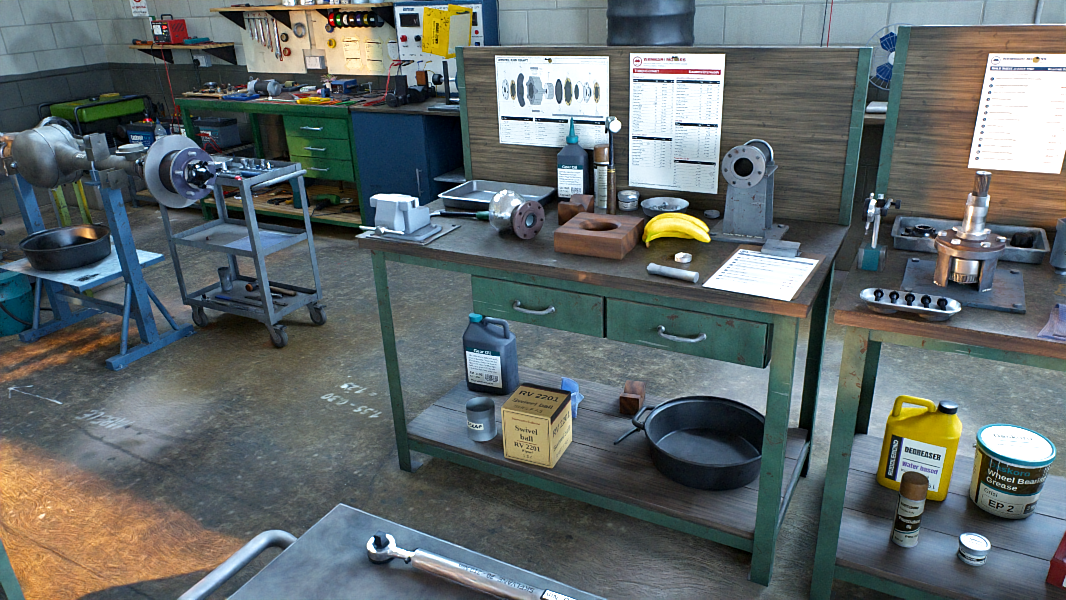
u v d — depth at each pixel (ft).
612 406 9.010
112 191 11.107
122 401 10.711
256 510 8.354
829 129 7.137
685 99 7.664
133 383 11.188
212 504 8.486
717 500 7.349
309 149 16.076
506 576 3.379
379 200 7.372
